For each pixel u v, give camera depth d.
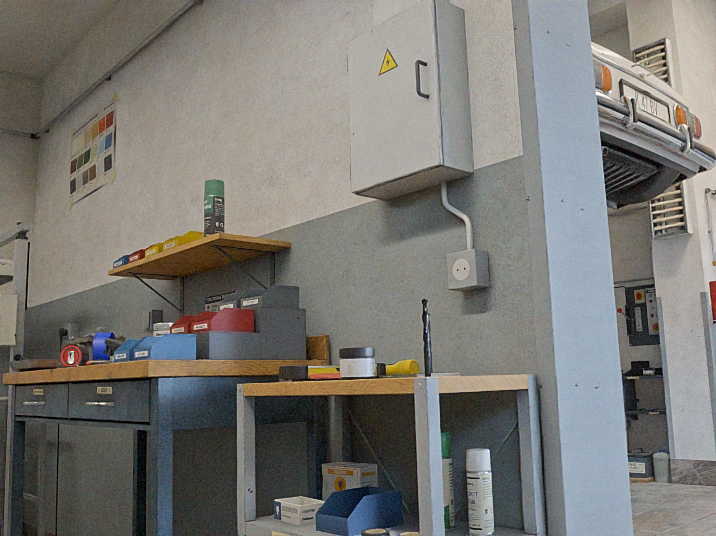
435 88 1.622
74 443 3.400
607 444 1.543
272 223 2.281
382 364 1.643
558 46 1.643
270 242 2.141
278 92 2.320
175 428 1.667
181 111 2.836
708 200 5.382
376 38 1.792
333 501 1.569
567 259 1.537
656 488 5.025
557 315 1.481
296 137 2.222
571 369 1.488
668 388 5.321
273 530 1.557
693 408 5.168
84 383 1.989
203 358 1.761
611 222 6.177
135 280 3.024
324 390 1.465
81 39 3.825
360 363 1.446
